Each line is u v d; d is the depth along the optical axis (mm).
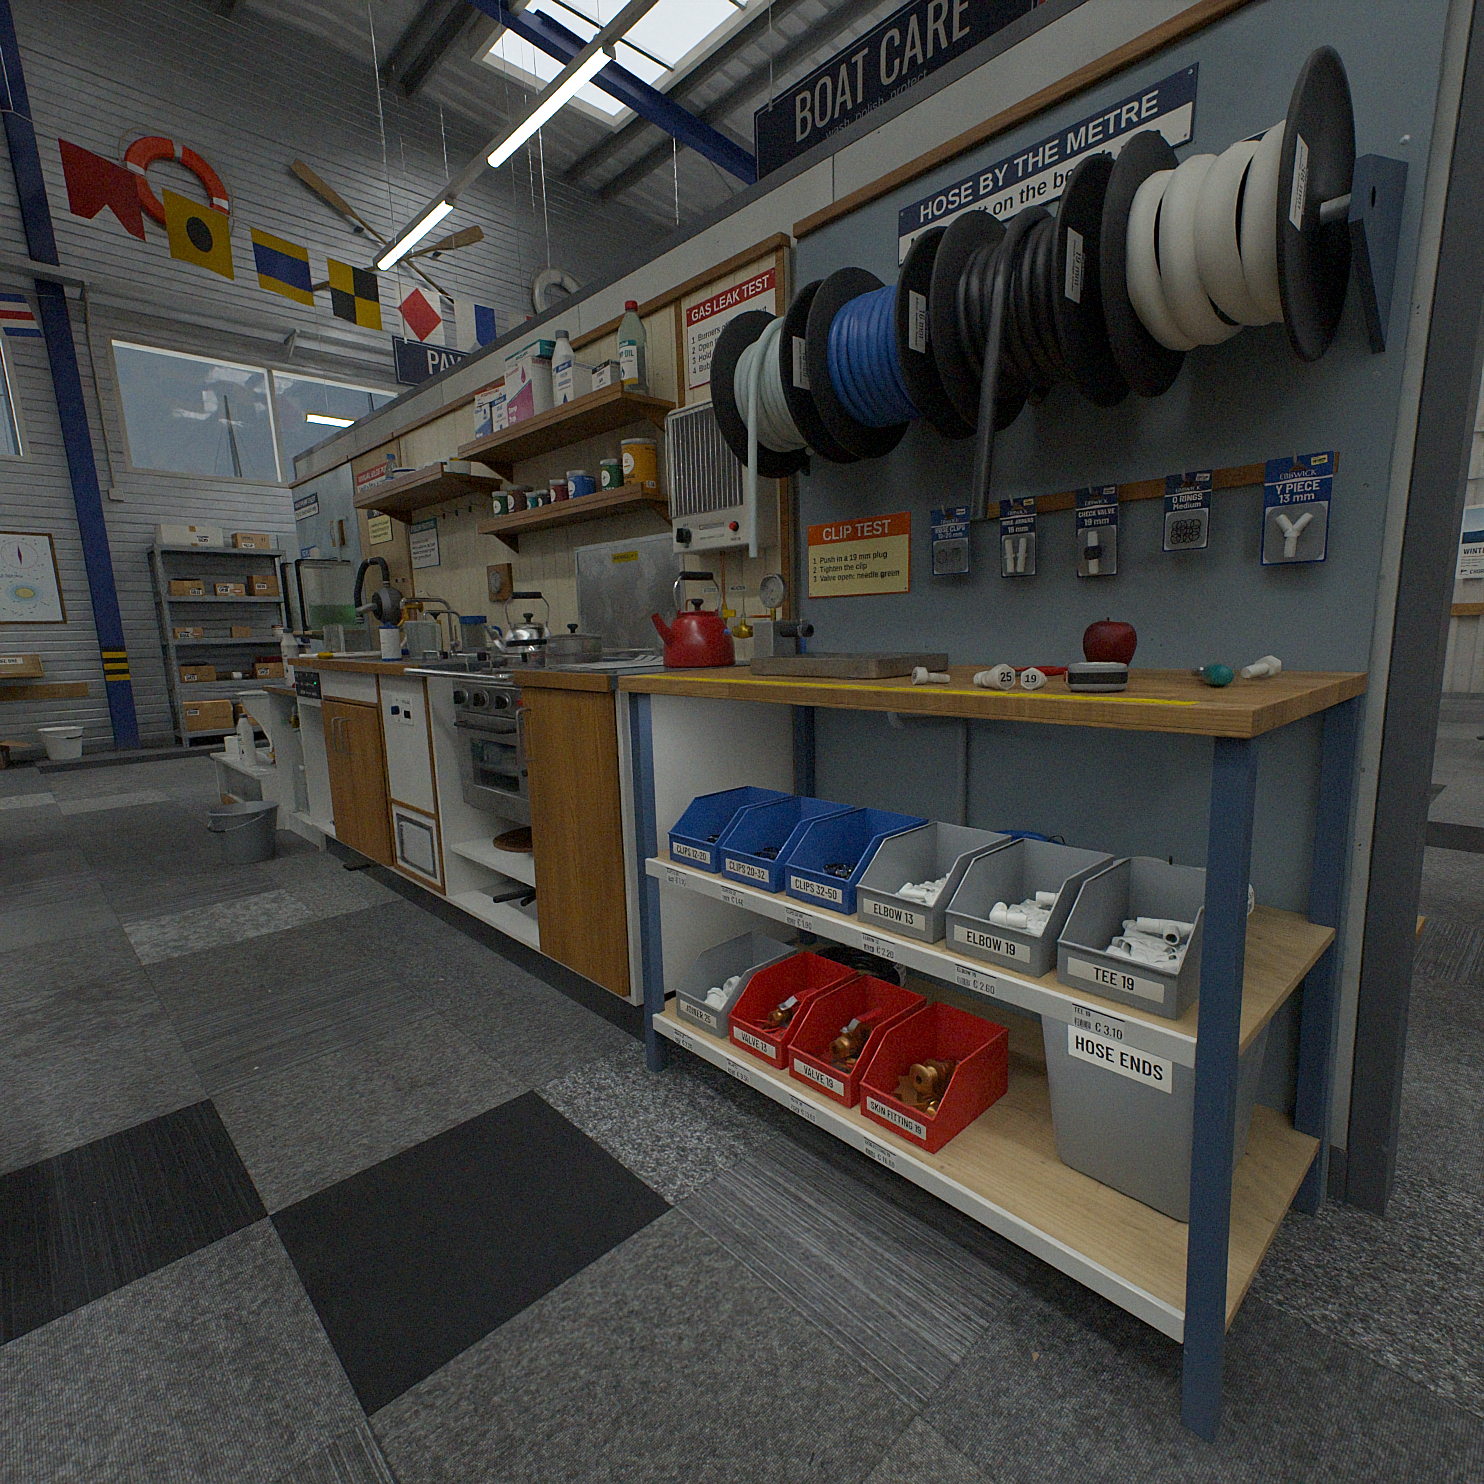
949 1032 1526
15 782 5754
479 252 9112
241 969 2428
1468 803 4007
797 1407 1037
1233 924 887
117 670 7108
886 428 1654
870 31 3287
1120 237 1114
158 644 7416
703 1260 1270
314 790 3619
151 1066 1904
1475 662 8047
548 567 2913
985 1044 1381
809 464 1954
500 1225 1358
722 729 1937
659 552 2424
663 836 1840
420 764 2602
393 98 8382
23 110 6459
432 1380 1091
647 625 2515
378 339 8462
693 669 1856
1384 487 1183
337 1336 1164
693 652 1894
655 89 8126
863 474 1844
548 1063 1846
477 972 2345
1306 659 1275
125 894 3177
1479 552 7930
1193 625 1384
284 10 7602
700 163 9500
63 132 6735
